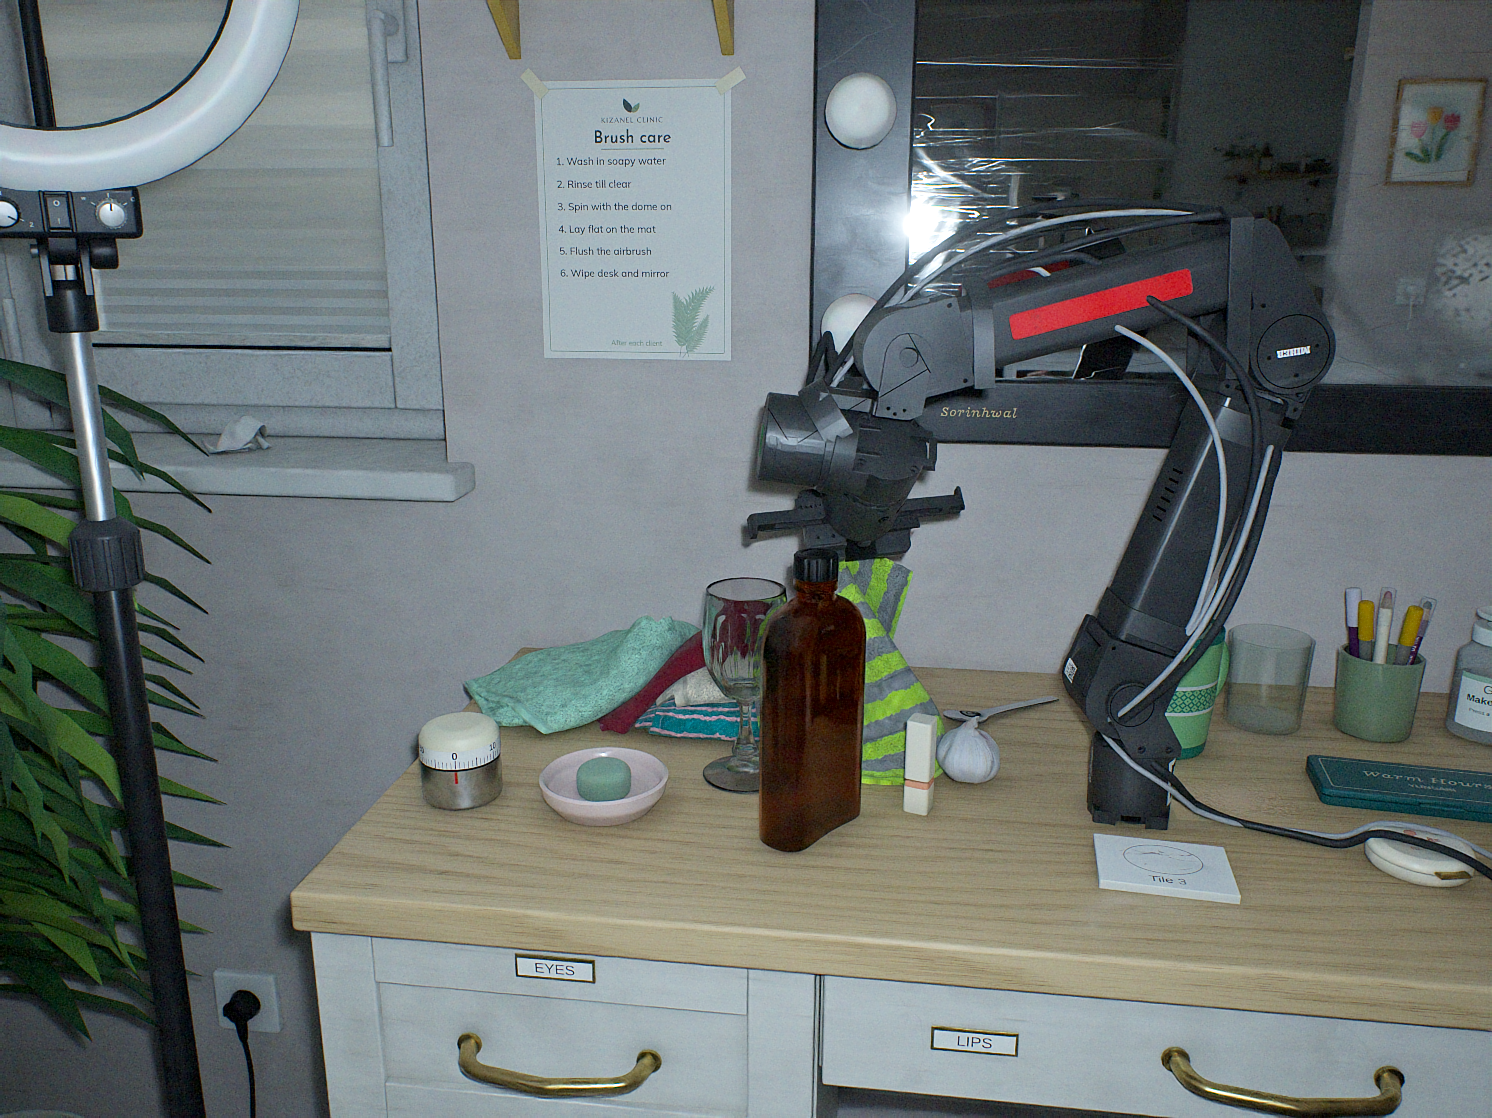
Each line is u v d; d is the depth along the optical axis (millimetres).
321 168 1285
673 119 1096
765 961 745
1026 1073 759
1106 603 861
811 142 1086
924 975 732
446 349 1185
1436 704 1104
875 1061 772
